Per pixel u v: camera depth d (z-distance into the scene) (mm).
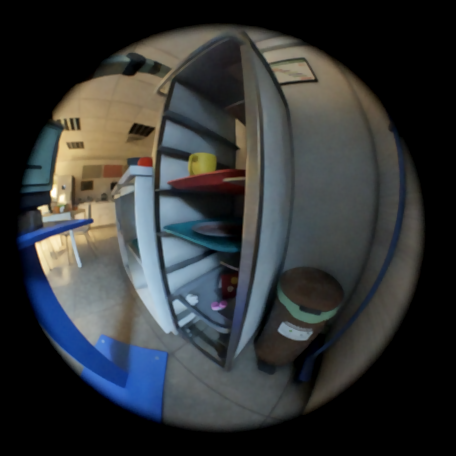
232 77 269
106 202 3091
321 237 498
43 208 1226
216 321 348
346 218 403
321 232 496
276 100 260
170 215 420
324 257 494
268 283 401
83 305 500
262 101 171
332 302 240
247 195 166
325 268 492
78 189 2414
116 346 345
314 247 526
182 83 284
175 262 466
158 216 383
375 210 289
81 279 762
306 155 472
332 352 253
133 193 711
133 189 371
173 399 170
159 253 405
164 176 372
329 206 453
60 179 1489
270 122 212
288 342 304
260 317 492
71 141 1102
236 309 211
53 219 600
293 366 325
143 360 335
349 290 394
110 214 3246
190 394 216
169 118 317
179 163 404
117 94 724
